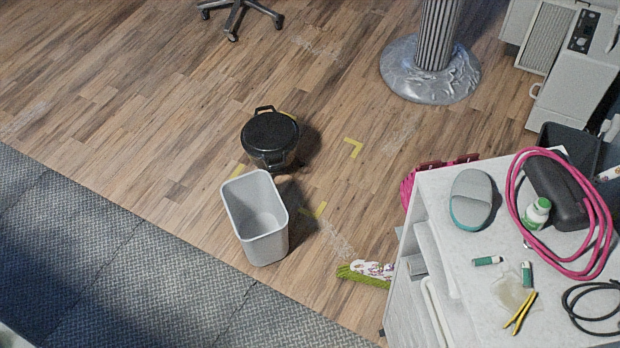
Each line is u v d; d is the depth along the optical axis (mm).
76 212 2238
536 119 2307
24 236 2179
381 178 2275
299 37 2874
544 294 867
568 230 917
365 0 3044
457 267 904
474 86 2560
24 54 2908
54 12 3130
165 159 2402
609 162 1864
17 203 2283
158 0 3149
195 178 2327
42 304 1991
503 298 866
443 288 1081
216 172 2341
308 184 2276
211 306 1951
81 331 1919
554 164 961
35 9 3158
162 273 2043
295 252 2080
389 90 2594
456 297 1030
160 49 2874
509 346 819
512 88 2558
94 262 2088
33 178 2362
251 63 2767
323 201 2218
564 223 902
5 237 2180
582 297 861
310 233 2128
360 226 2136
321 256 2063
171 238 2136
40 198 2293
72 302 1989
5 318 1964
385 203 2196
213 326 1904
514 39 2594
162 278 2030
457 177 987
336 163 2337
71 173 2381
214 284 2004
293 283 2000
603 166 1933
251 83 2675
